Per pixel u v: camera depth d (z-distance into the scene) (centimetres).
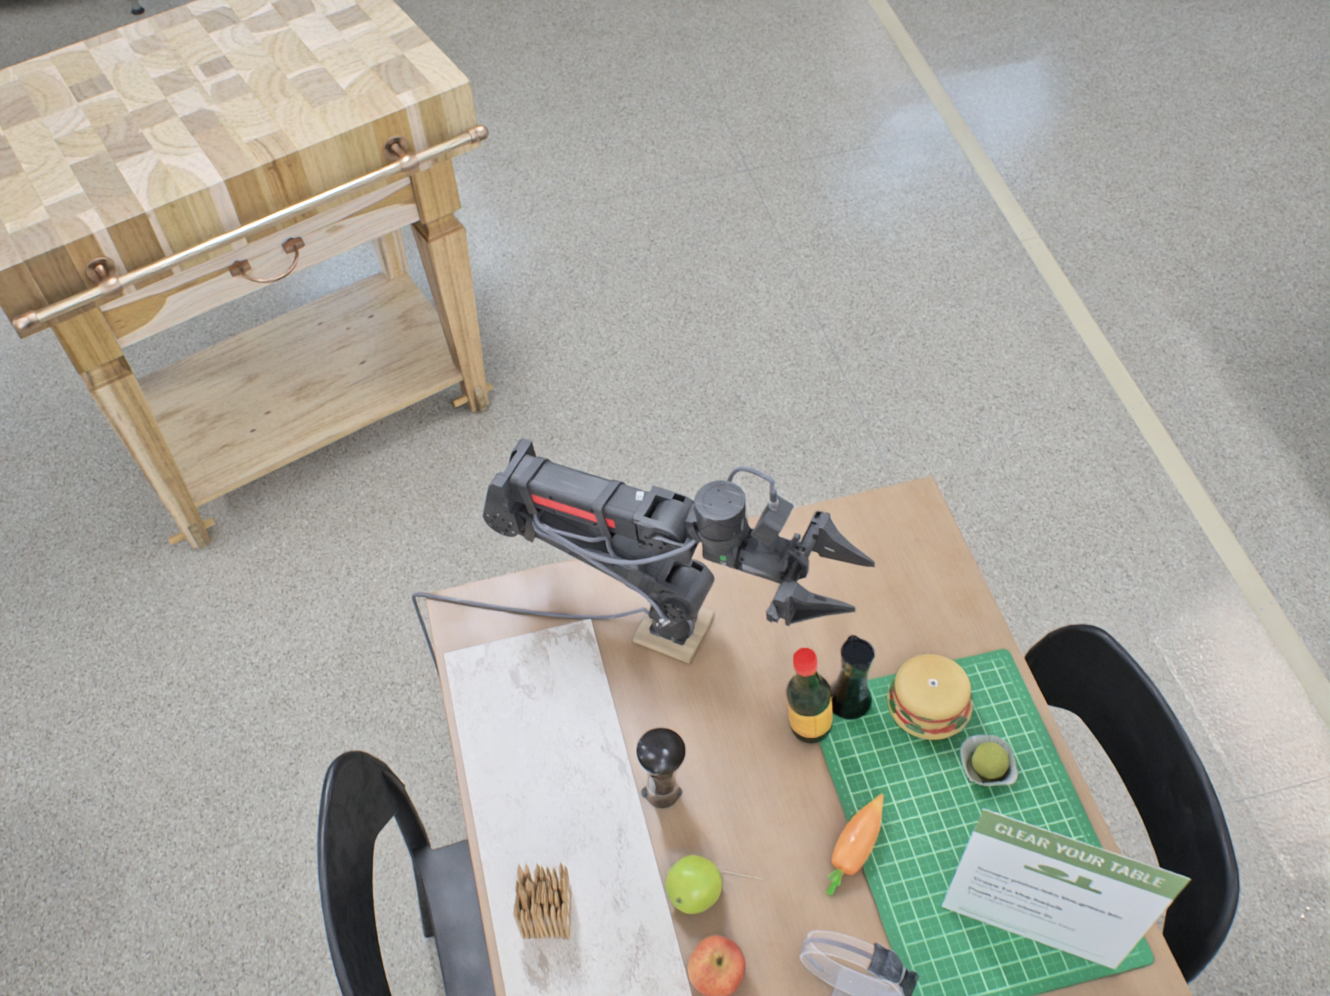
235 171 219.8
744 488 289.8
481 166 362.2
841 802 165.8
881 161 356.4
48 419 311.0
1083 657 177.8
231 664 267.5
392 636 270.1
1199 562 273.0
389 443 302.0
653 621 178.8
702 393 307.5
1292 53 378.5
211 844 243.9
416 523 287.6
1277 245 330.0
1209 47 381.8
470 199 353.8
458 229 261.0
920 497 195.0
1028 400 302.1
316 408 290.3
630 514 160.8
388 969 228.4
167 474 263.8
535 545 282.7
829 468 292.3
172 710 261.6
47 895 239.2
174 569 282.7
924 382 306.8
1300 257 327.1
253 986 227.6
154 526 290.1
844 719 172.9
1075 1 398.8
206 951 231.7
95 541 288.2
